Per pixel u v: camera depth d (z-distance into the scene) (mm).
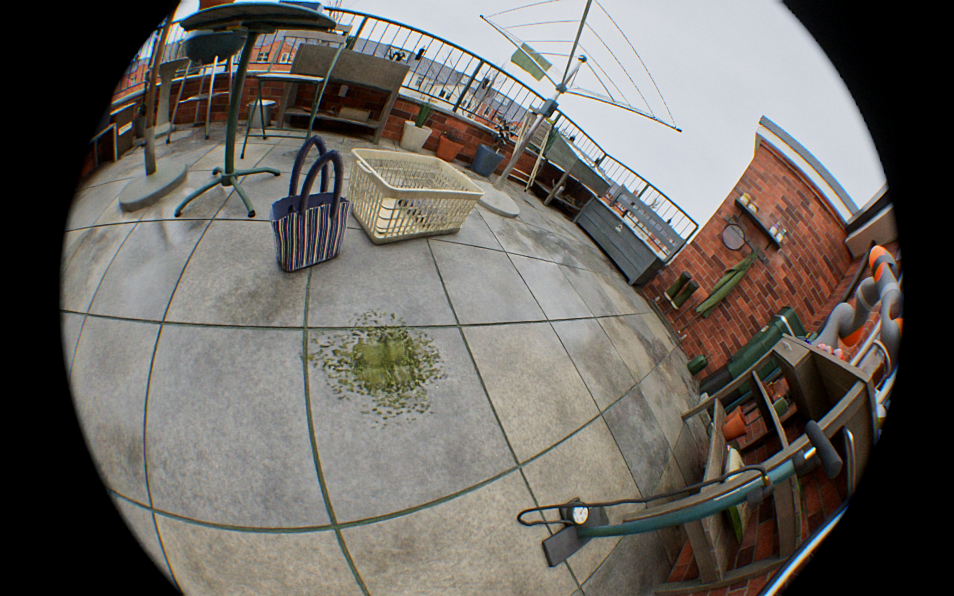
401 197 709
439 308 765
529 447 567
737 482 239
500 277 1066
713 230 1773
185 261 334
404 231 862
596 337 1144
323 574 159
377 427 436
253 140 855
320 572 159
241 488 188
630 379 1048
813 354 260
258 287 467
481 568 288
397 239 874
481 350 730
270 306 462
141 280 188
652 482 630
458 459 469
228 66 510
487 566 295
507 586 263
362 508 302
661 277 2341
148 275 214
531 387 721
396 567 236
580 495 508
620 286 2036
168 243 299
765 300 1278
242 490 187
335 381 453
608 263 2372
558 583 283
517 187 2612
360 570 201
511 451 543
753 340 1254
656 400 1048
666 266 2272
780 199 992
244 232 524
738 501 140
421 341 645
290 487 254
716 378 1462
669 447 826
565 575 304
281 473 262
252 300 437
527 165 2631
